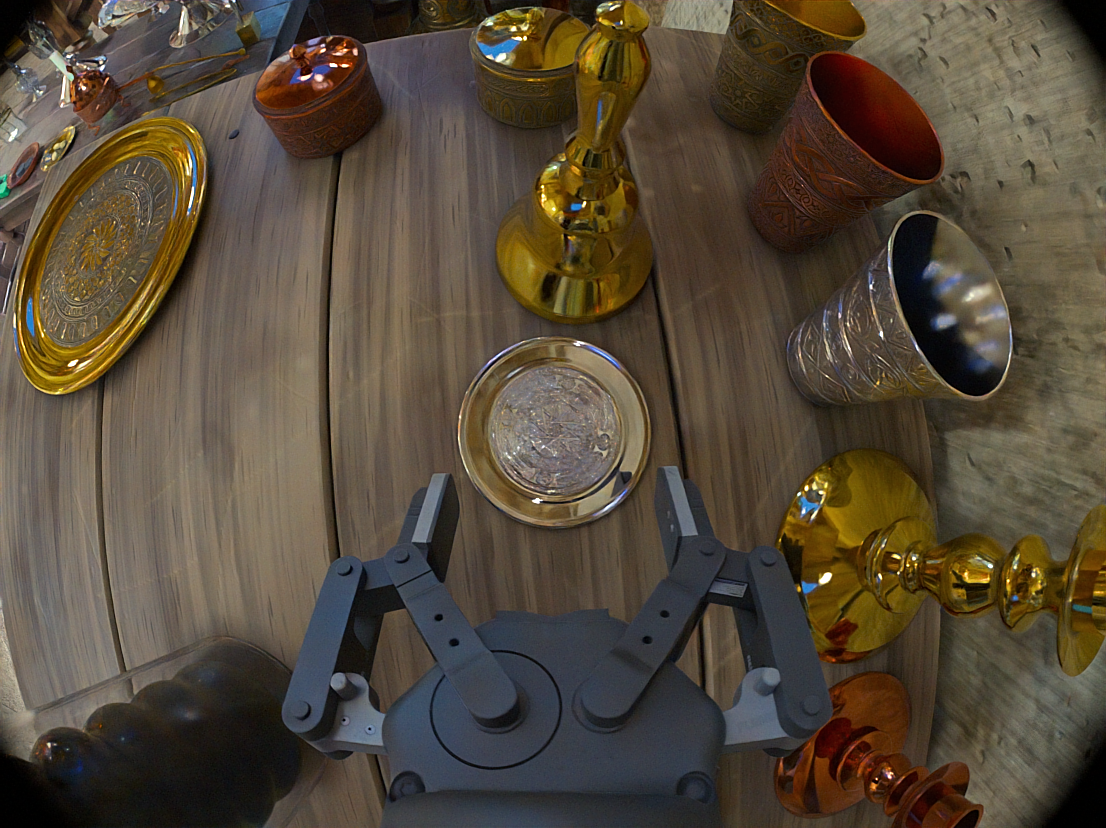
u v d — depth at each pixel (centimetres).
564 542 20.3
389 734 8.8
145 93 51.6
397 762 8.2
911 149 16.0
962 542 13.3
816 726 8.0
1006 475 17.9
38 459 18.9
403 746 8.5
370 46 25.0
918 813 11.0
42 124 50.7
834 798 17.0
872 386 16.3
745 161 24.5
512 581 19.9
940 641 22.1
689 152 24.3
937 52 16.3
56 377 19.1
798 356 20.8
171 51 53.6
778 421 21.8
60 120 50.8
